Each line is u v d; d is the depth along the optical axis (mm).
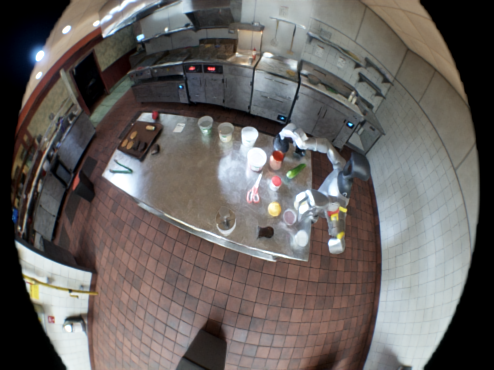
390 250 1208
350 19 892
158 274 1273
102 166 1799
